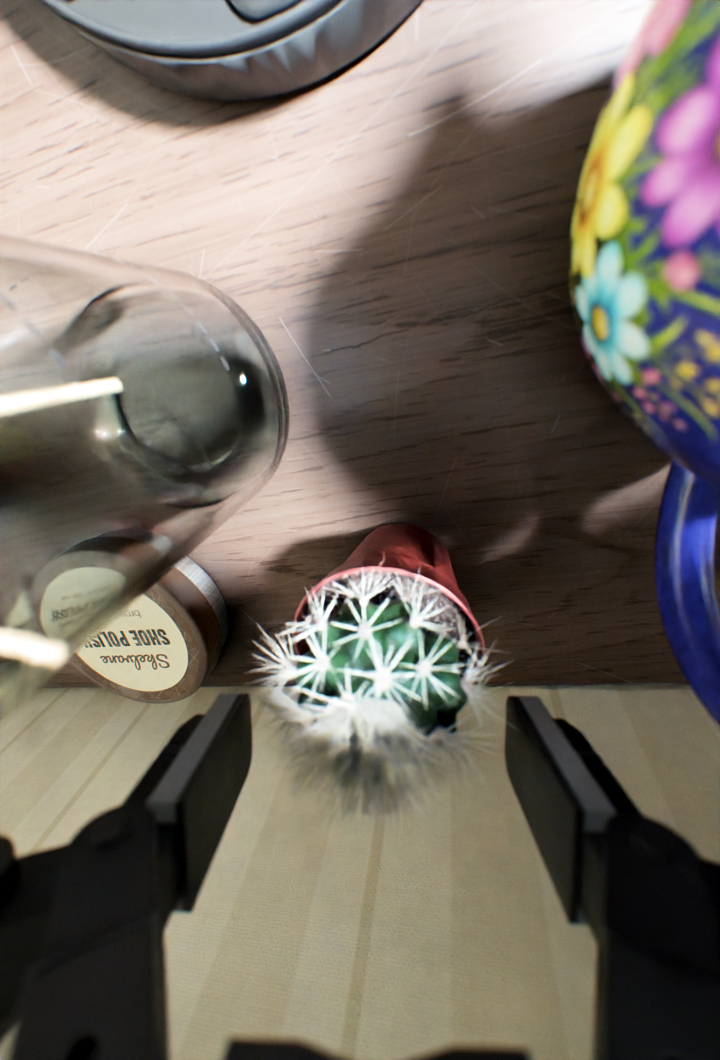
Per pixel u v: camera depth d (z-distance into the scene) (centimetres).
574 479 13.7
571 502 14.1
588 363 12.3
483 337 12.5
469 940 11.0
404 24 10.1
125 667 18.2
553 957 10.4
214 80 10.1
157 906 5.5
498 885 11.9
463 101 10.4
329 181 11.6
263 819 15.1
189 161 12.1
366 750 8.5
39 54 11.7
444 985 10.4
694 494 10.0
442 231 11.6
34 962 5.8
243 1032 10.3
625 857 6.0
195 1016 10.8
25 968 5.8
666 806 12.9
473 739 16.2
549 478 13.9
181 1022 10.7
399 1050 9.6
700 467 6.1
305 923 12.1
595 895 6.7
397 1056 9.5
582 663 16.6
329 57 9.8
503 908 11.5
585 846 7.0
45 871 6.4
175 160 12.1
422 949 11.0
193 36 9.1
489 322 12.3
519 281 11.8
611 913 5.3
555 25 9.6
